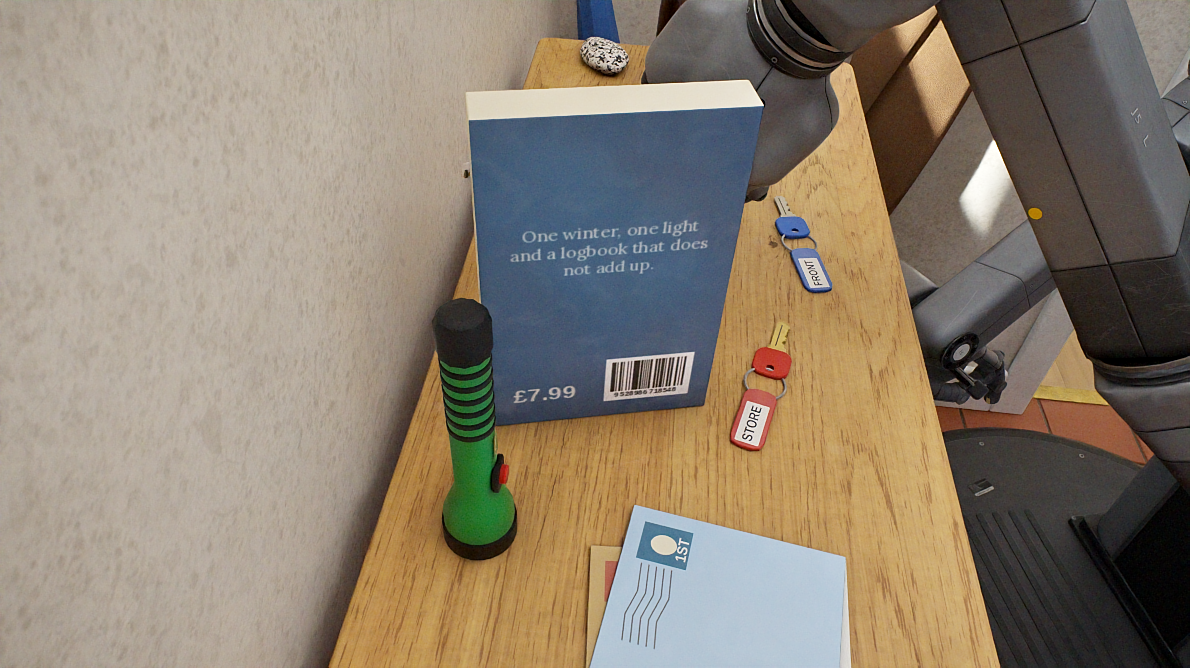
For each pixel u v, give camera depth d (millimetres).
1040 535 1088
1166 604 969
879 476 476
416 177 529
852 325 564
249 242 313
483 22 680
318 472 409
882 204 665
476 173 370
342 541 457
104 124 225
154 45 243
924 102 1086
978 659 402
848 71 822
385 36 443
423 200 551
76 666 237
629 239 409
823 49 423
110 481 243
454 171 630
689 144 377
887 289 592
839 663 393
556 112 359
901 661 400
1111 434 1563
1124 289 469
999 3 422
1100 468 1172
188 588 295
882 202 667
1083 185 449
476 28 656
